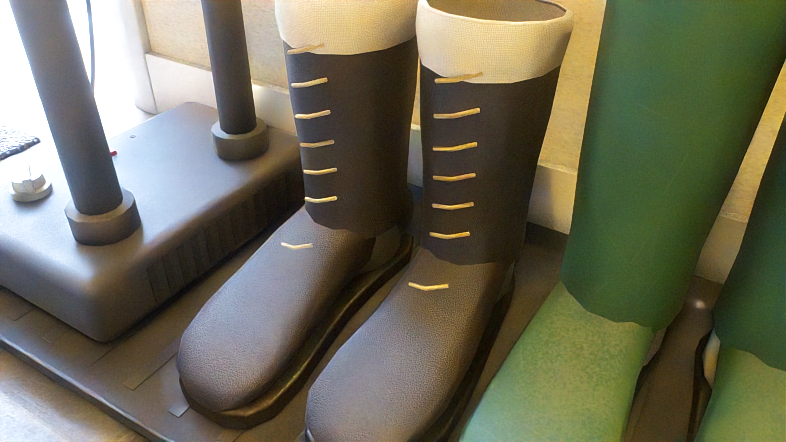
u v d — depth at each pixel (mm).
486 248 503
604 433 406
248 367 465
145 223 565
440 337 473
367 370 457
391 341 473
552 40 411
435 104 442
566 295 474
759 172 545
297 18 441
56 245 537
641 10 341
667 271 430
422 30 421
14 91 971
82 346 546
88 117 488
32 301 560
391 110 499
